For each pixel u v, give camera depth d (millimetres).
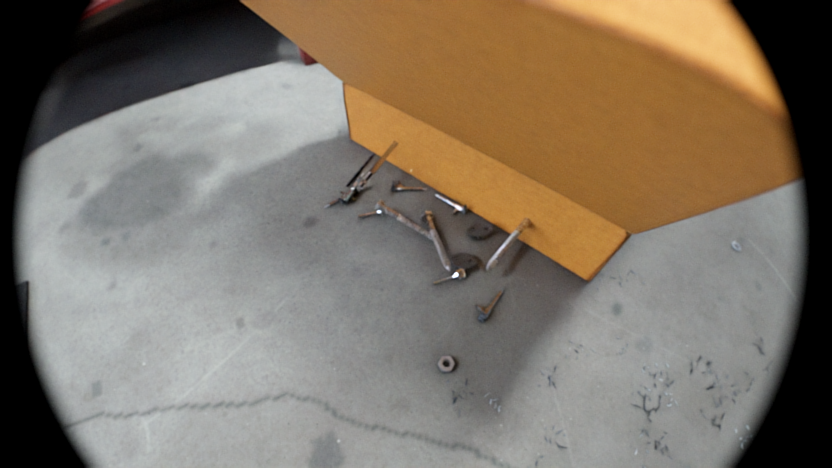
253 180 486
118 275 391
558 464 292
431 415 317
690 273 412
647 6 82
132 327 355
